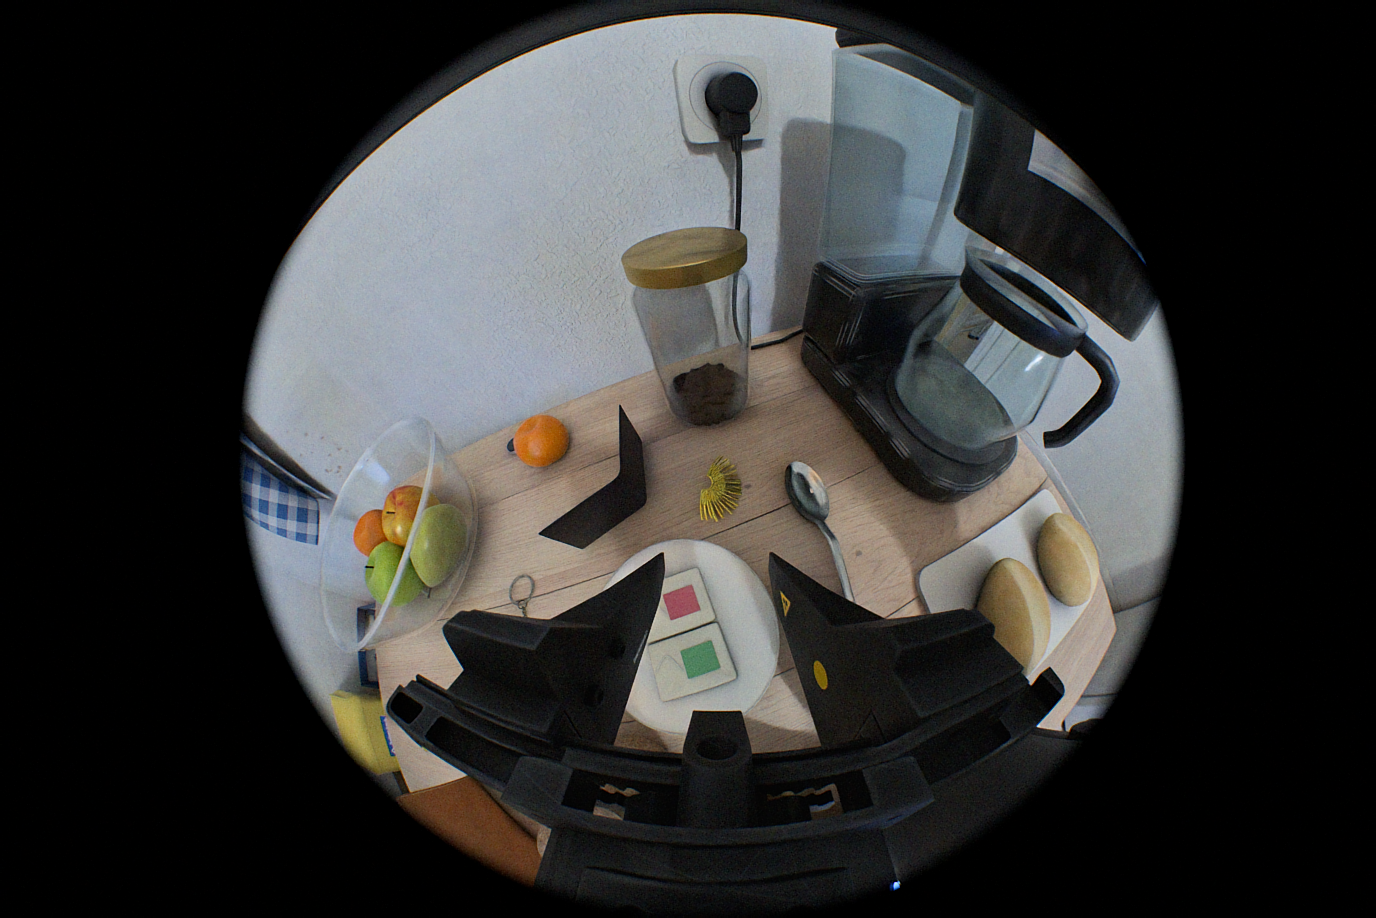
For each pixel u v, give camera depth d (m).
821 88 0.122
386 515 0.186
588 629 0.054
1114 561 0.441
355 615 0.502
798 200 0.225
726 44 0.082
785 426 0.269
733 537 0.215
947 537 0.190
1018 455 0.216
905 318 0.218
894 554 0.191
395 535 0.177
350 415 0.190
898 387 0.220
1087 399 0.564
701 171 0.181
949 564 0.173
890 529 0.202
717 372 0.302
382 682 0.137
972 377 0.233
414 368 0.209
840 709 0.050
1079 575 0.107
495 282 0.193
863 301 0.188
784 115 0.147
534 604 0.198
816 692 0.063
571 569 0.213
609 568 0.211
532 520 0.241
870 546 0.197
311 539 0.174
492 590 0.205
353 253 0.090
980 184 0.070
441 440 0.193
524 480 0.268
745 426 0.274
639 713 0.140
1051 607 0.127
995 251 1.347
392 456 0.270
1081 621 0.108
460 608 0.195
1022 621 0.104
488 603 0.198
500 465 0.284
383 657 0.155
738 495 0.235
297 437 0.140
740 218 0.209
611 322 0.280
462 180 0.111
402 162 0.066
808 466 0.236
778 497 0.230
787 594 0.089
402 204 0.094
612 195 0.177
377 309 0.142
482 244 0.162
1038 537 0.163
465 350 0.228
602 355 0.310
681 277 0.141
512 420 0.330
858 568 0.190
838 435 0.256
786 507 0.224
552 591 0.204
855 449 0.246
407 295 0.154
